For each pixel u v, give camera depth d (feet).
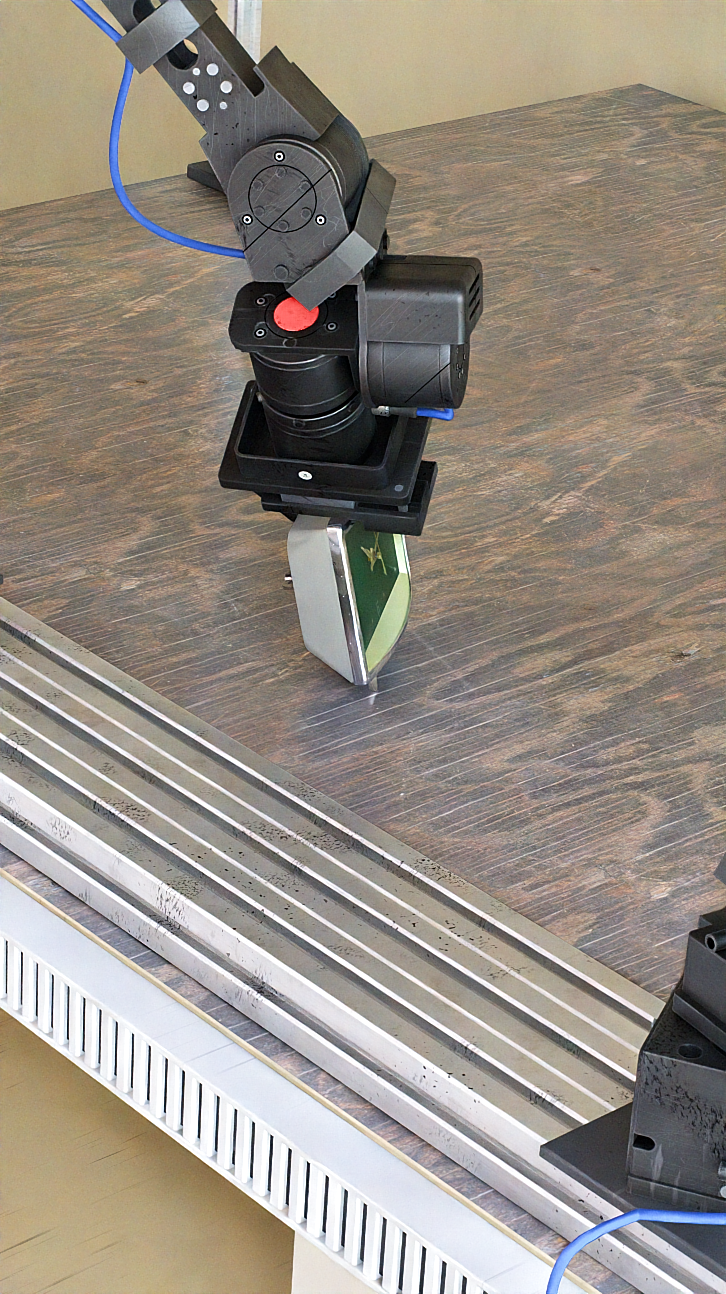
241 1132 4.580
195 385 7.076
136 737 5.266
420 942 4.724
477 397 7.106
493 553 6.339
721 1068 4.027
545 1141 4.273
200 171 8.382
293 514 5.778
